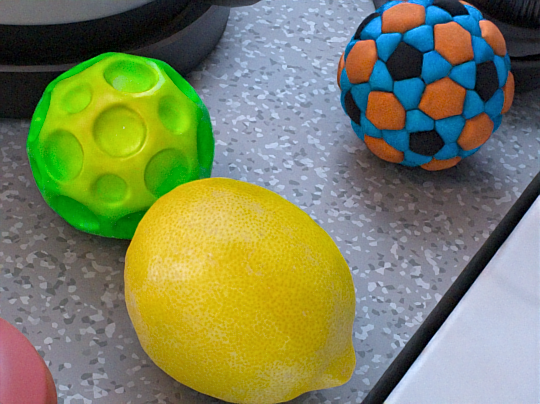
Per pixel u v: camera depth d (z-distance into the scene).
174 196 0.397
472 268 0.493
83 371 0.416
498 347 0.449
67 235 0.457
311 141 0.515
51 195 0.437
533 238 0.492
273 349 0.382
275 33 0.562
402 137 0.483
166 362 0.395
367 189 0.500
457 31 0.477
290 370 0.387
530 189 0.526
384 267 0.471
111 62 0.437
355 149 0.515
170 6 0.518
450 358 0.442
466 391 0.433
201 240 0.383
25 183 0.472
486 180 0.515
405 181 0.507
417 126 0.478
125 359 0.422
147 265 0.387
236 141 0.507
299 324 0.383
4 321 0.347
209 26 0.527
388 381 0.450
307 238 0.393
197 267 0.380
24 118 0.494
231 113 0.519
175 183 0.437
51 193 0.436
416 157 0.491
